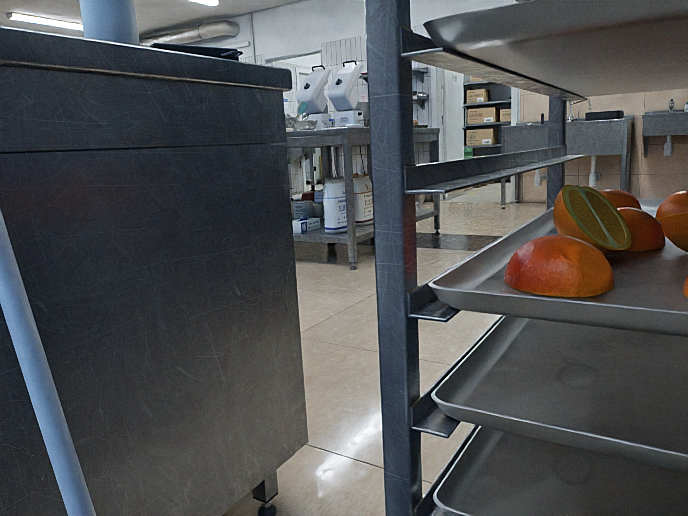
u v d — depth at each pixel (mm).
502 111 8852
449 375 441
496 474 477
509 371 480
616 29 303
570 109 5626
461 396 434
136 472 753
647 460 332
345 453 1290
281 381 1027
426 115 6592
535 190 6080
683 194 684
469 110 9139
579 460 491
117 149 696
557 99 843
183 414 821
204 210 831
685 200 675
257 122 921
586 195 521
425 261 3353
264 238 957
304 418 1105
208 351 858
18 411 608
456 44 344
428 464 1227
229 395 906
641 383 442
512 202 6237
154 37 8445
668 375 454
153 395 770
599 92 747
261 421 984
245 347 933
